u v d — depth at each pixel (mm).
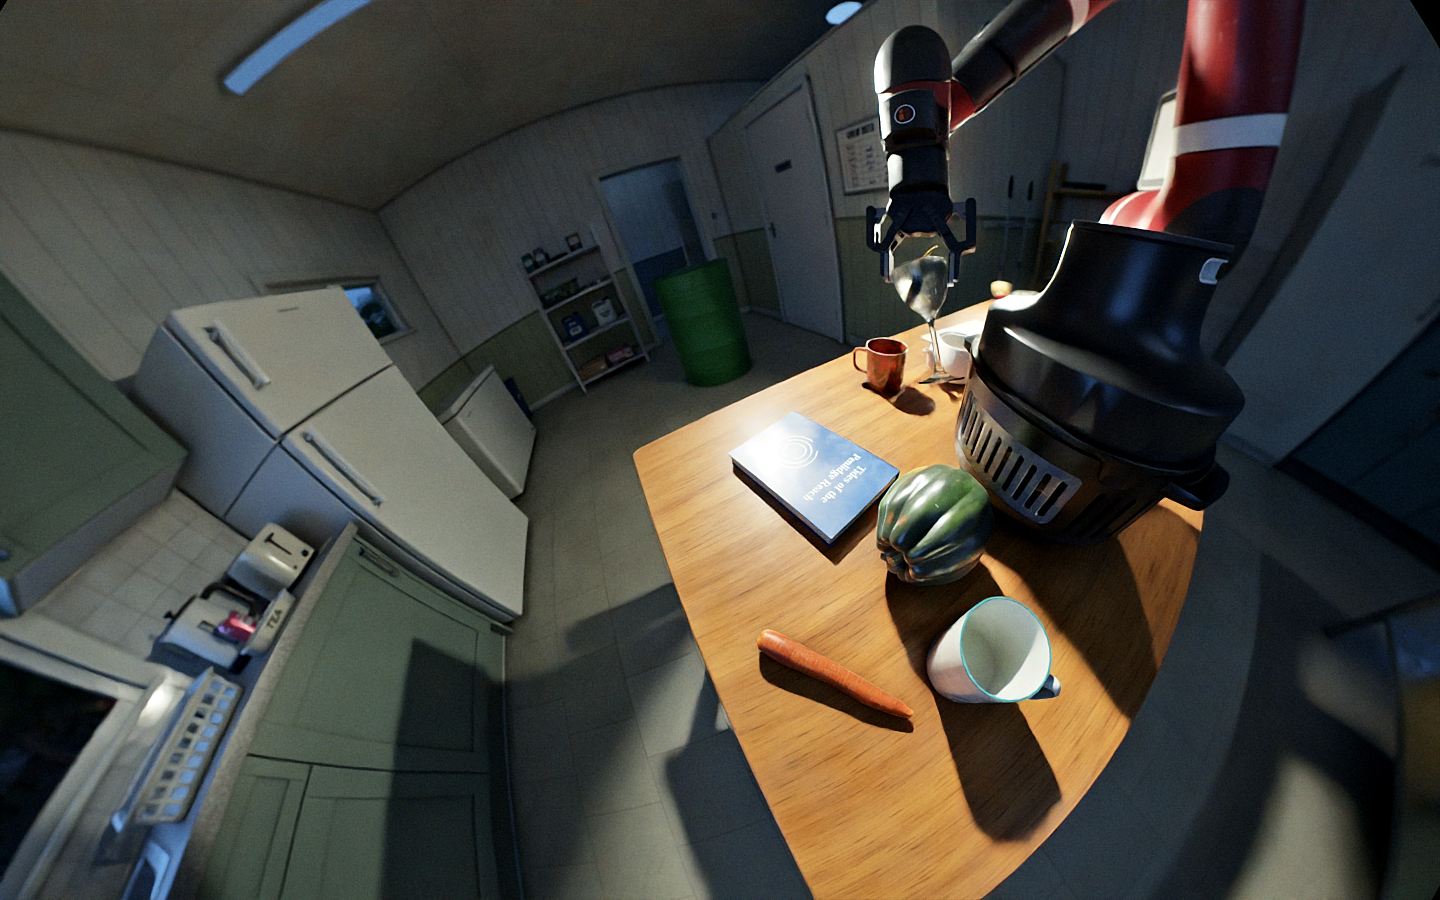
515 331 2605
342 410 563
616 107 1571
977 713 152
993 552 248
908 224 237
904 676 205
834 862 108
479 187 1595
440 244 1735
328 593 409
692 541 398
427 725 490
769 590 318
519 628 1147
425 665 613
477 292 2187
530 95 1077
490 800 482
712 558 371
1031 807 78
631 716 793
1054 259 1198
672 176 3105
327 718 257
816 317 2395
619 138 1791
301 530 477
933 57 102
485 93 852
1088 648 132
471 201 1640
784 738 201
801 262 2132
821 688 226
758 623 294
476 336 2434
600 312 2668
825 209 1529
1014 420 196
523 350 2762
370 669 430
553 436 2482
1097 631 135
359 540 576
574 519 1601
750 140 1604
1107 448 118
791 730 205
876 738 175
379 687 426
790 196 1725
